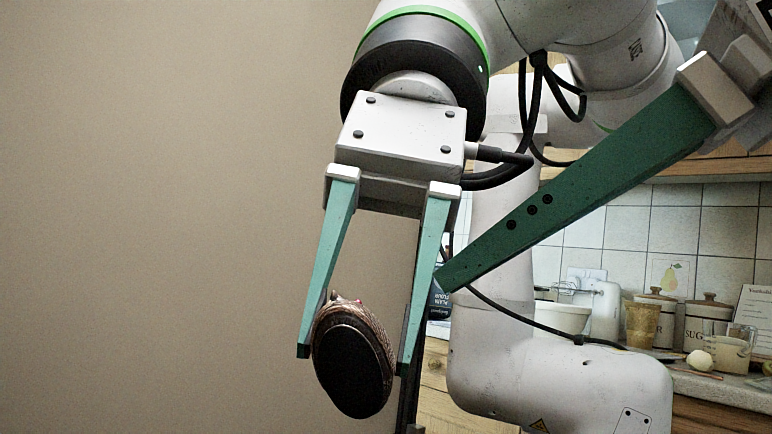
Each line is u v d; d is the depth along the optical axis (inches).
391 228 47.86
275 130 40.10
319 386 43.14
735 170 58.95
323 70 42.80
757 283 67.00
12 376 29.92
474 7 17.48
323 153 42.95
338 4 43.63
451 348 34.78
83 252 32.00
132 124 33.61
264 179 39.58
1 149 29.38
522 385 31.64
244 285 38.71
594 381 30.18
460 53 14.96
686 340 66.14
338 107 43.82
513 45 18.15
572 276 81.91
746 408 45.86
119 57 33.08
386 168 12.67
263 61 39.36
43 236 30.69
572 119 21.86
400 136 13.10
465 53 15.23
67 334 31.56
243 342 38.76
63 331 31.43
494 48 18.14
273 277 40.23
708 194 72.04
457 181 12.63
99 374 32.70
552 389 30.89
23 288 30.14
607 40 19.51
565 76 32.76
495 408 32.87
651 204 76.93
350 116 13.54
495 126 34.57
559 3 17.07
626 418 29.18
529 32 17.79
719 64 7.45
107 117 32.69
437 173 12.57
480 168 35.11
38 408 30.74
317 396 43.04
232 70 37.82
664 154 7.74
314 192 42.46
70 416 31.77
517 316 32.05
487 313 33.29
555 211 8.22
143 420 34.42
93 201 32.28
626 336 66.68
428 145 12.93
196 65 36.16
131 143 33.59
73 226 31.63
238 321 38.47
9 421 29.89
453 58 14.75
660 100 7.79
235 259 38.22
